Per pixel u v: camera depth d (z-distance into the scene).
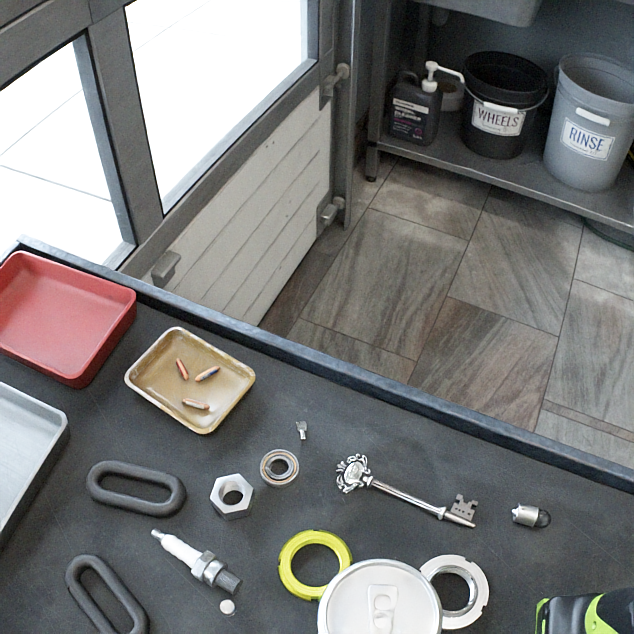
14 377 0.537
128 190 0.912
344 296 1.734
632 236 1.923
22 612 0.401
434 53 2.120
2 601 0.404
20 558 0.428
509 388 1.544
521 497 0.471
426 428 0.512
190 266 1.185
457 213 1.964
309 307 1.708
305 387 0.537
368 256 1.834
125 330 0.565
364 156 2.149
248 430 0.510
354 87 1.527
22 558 0.429
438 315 1.695
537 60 1.954
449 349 1.622
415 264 1.815
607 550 0.438
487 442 0.503
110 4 0.704
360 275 1.785
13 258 0.599
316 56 1.391
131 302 0.557
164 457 0.492
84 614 0.405
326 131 1.608
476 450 0.499
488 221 1.943
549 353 1.614
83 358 0.547
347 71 1.489
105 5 0.697
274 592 0.424
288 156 1.437
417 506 0.462
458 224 1.930
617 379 1.559
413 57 2.171
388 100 2.191
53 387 0.532
